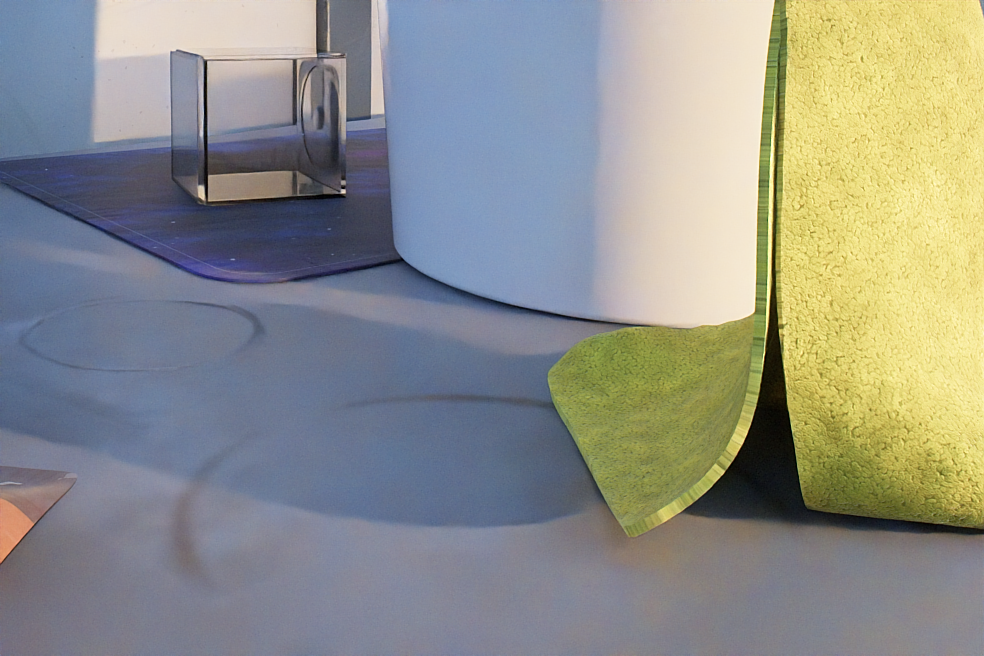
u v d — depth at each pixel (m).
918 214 0.217
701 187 0.326
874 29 0.221
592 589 0.186
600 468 0.230
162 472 0.237
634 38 0.325
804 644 0.166
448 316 0.355
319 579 0.192
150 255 0.440
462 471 0.237
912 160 0.219
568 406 0.267
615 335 0.288
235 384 0.293
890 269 0.211
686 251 0.330
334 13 0.972
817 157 0.213
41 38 0.797
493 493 0.226
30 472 0.209
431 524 0.212
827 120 0.215
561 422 0.264
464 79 0.364
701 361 0.276
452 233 0.379
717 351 0.278
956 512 0.192
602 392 0.272
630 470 0.225
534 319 0.351
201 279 0.403
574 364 0.286
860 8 0.221
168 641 0.172
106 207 0.531
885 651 0.162
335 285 0.395
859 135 0.216
